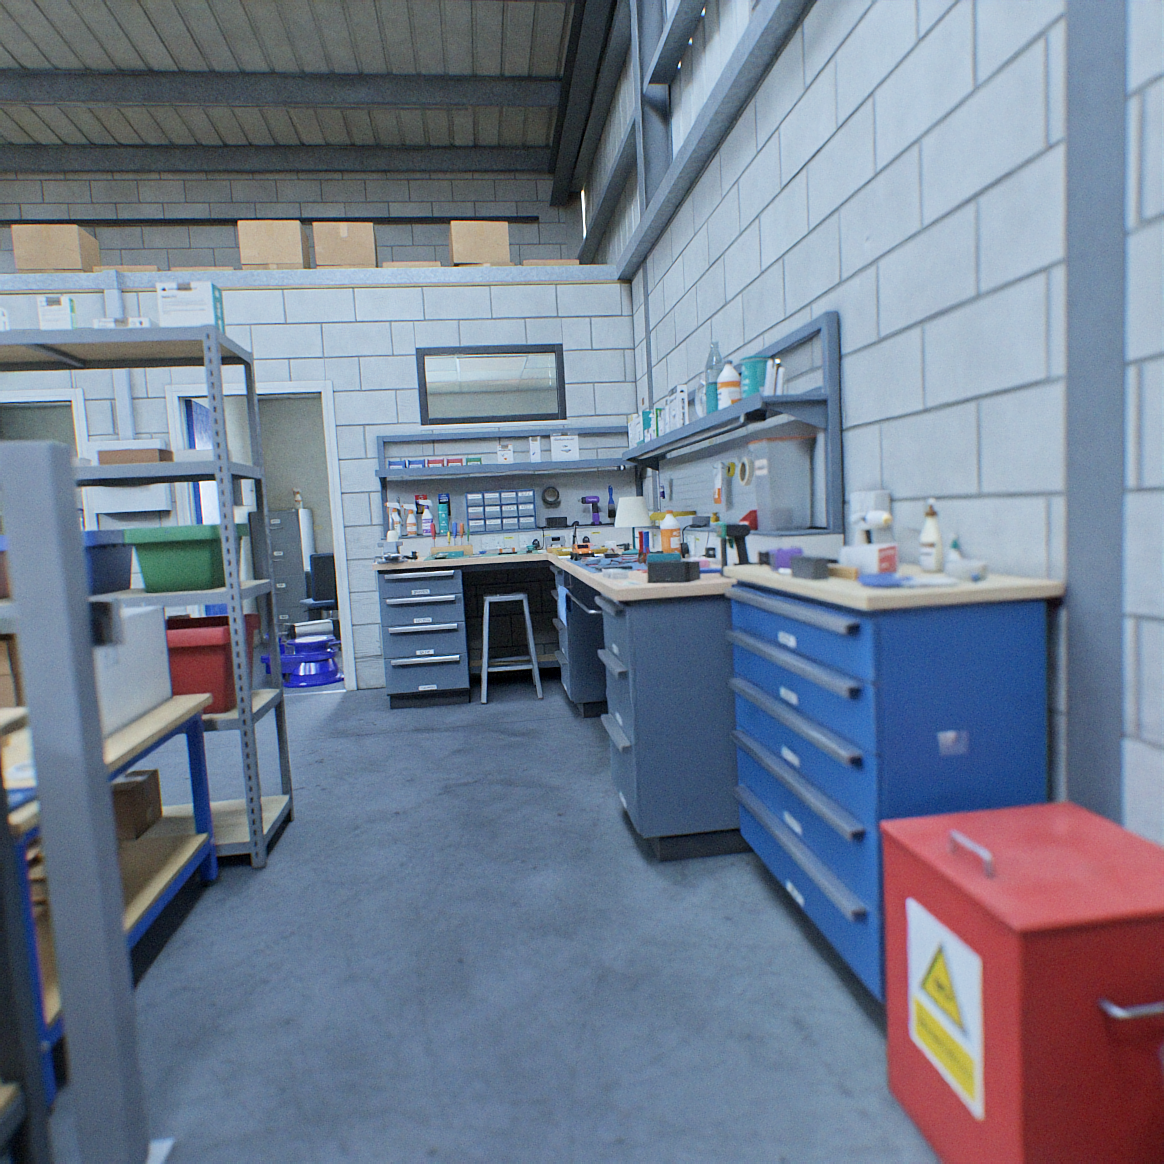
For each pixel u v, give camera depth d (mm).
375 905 2377
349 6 6167
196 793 2534
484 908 2322
